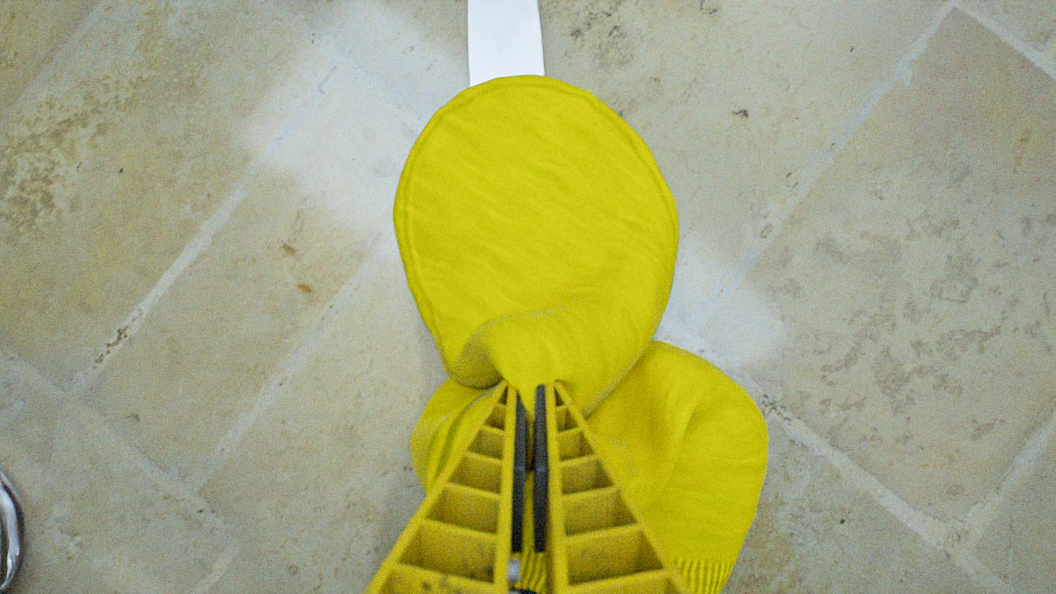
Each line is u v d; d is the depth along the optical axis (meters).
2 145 0.217
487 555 0.097
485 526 0.108
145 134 0.217
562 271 0.195
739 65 0.215
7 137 0.217
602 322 0.167
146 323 0.213
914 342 0.209
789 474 0.208
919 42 0.214
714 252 0.212
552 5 0.217
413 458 0.172
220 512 0.210
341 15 0.218
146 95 0.217
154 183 0.216
